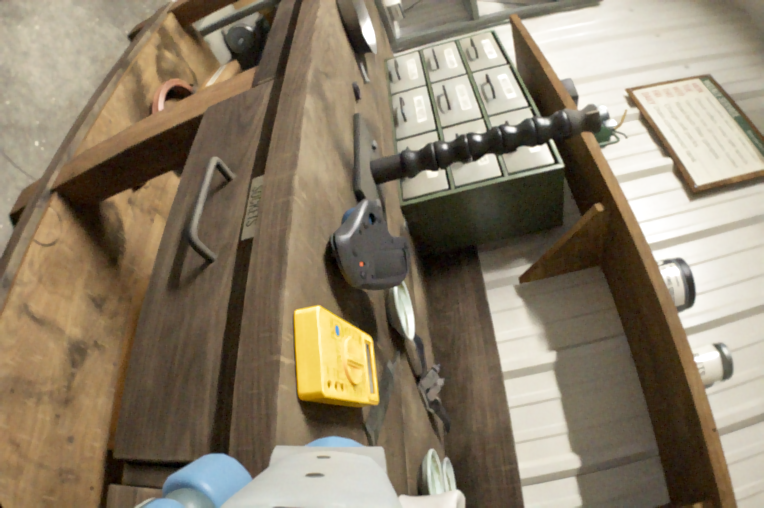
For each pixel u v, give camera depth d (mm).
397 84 1162
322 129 500
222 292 397
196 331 381
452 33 1663
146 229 1021
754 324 743
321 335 311
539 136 596
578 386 822
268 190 395
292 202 374
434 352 932
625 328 820
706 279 839
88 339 768
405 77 1170
